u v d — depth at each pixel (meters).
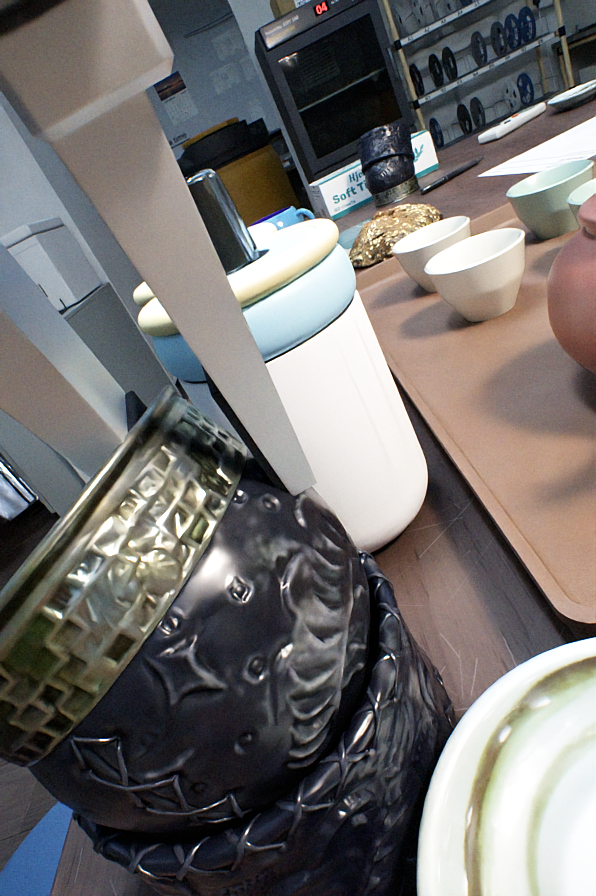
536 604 0.171
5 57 0.060
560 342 0.228
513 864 0.111
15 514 2.184
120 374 2.368
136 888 0.150
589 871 0.107
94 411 0.091
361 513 0.201
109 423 0.095
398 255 0.430
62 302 2.313
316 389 0.178
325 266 0.173
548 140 0.805
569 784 0.119
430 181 0.949
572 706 0.128
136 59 0.063
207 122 5.811
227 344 0.092
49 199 2.564
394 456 0.202
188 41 5.482
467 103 3.353
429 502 0.233
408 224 0.594
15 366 0.083
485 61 3.047
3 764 1.268
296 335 0.169
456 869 0.108
